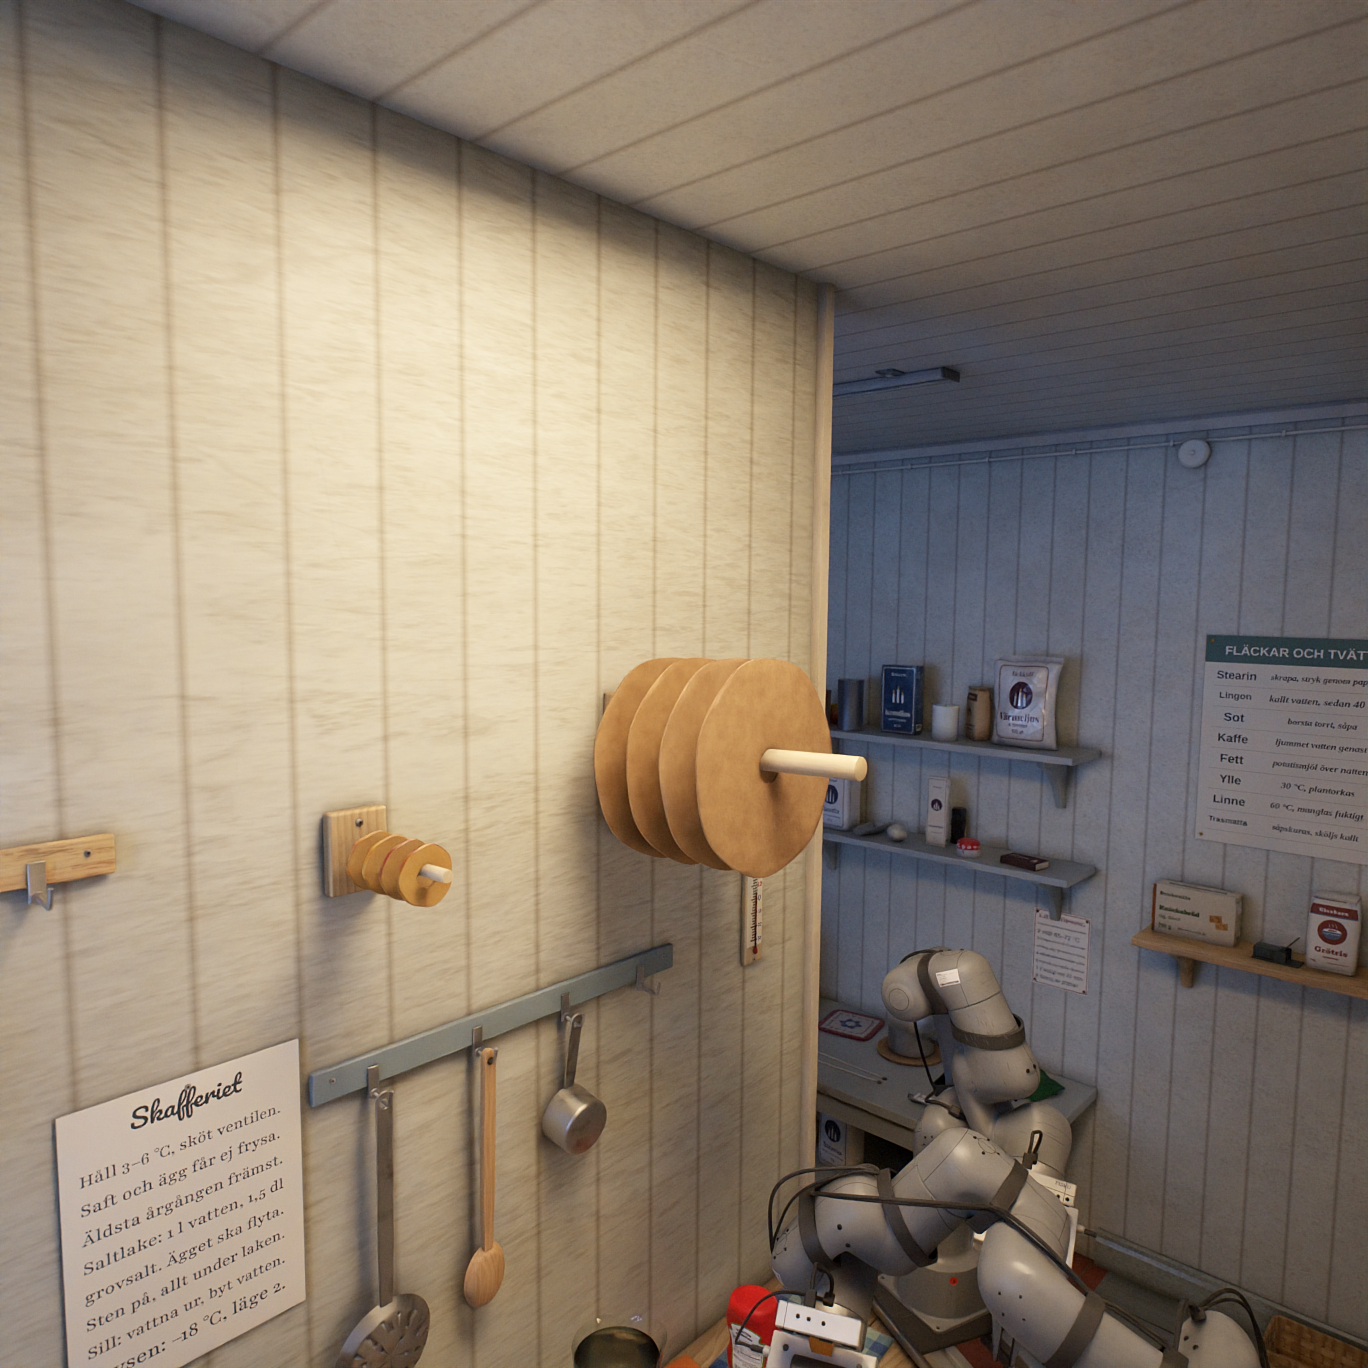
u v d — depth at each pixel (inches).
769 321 54.58
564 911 46.52
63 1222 31.54
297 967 36.94
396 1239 40.96
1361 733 90.88
